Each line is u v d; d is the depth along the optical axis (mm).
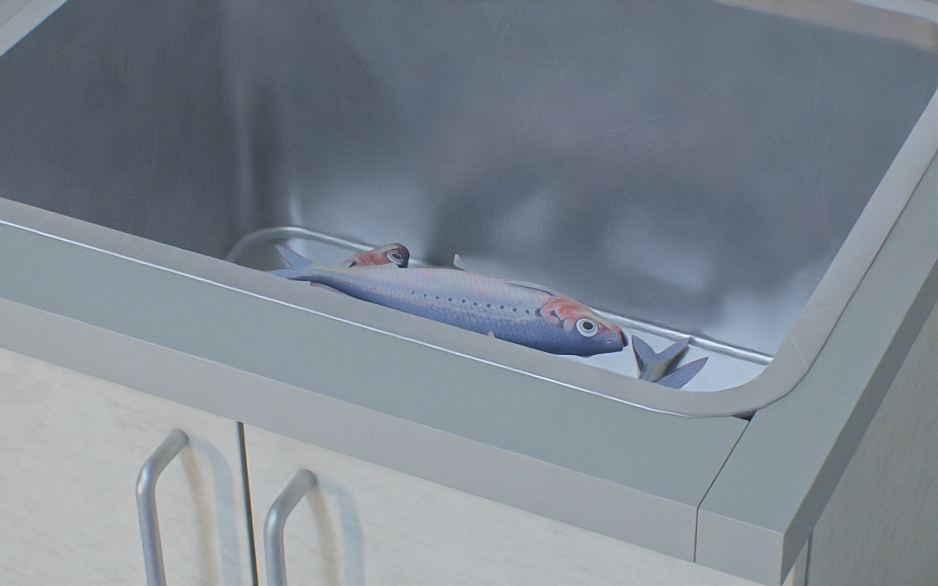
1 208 1247
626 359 1563
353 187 1641
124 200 1522
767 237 1510
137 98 1511
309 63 1602
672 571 1123
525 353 1143
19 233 1232
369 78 1586
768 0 1422
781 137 1468
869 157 1447
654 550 1083
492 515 1157
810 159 1466
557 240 1586
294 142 1643
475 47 1535
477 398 1120
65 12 1418
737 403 1111
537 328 1465
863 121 1436
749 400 1112
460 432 1101
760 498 1061
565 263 1593
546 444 1093
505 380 1130
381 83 1584
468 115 1565
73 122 1451
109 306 1181
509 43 1522
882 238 1211
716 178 1504
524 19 1507
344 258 1657
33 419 1273
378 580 1221
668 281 1563
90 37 1448
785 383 1122
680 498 1062
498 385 1127
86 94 1457
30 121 1410
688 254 1544
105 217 1506
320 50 1592
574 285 1599
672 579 1126
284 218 1679
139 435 1241
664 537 1076
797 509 1055
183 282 1196
